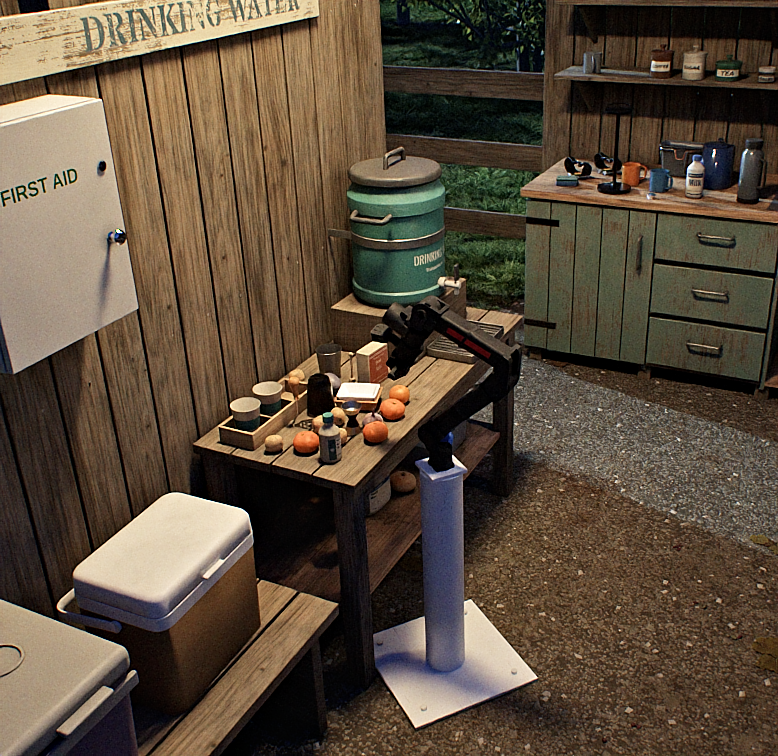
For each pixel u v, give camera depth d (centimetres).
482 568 323.0
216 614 221.7
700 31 424.7
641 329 429.6
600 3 411.4
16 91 192.3
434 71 520.5
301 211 292.2
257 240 274.7
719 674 275.5
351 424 263.0
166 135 233.4
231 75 251.4
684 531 337.4
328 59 290.9
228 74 250.3
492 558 327.7
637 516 346.5
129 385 237.3
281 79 271.4
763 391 419.6
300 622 243.1
